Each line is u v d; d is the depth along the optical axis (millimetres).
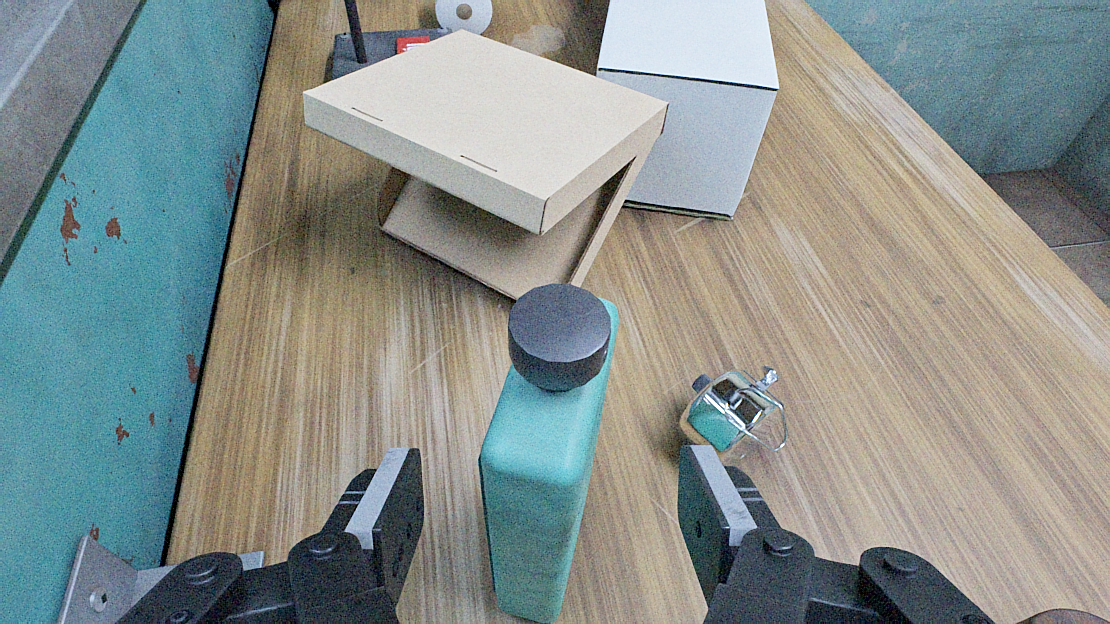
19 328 223
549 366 154
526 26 618
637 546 290
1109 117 1620
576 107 340
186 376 353
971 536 298
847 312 388
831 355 366
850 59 598
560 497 165
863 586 102
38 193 242
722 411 290
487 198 289
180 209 372
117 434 277
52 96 239
